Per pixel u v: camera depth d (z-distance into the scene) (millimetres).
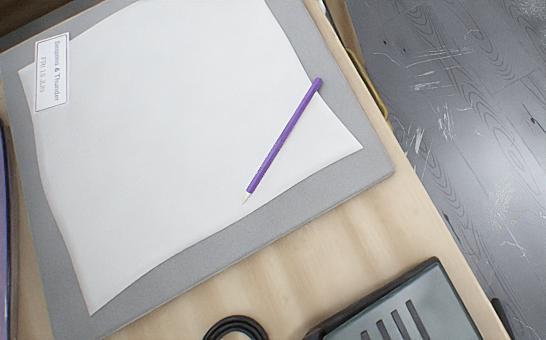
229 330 285
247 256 307
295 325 288
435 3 1211
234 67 348
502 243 973
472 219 998
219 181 315
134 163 327
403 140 1081
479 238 982
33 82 362
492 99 1096
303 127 323
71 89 356
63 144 338
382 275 293
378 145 314
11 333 297
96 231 311
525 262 955
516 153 1042
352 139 316
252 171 315
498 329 275
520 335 906
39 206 323
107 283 297
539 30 1150
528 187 1011
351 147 314
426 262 282
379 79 1146
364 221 307
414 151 1069
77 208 319
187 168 321
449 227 997
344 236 305
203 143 327
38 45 374
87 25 378
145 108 343
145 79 352
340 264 299
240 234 301
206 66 351
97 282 298
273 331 288
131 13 377
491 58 1135
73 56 367
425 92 1120
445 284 264
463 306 269
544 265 949
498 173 1029
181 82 348
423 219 304
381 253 299
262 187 310
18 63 371
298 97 333
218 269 295
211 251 299
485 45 1150
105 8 383
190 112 338
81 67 362
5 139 352
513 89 1099
